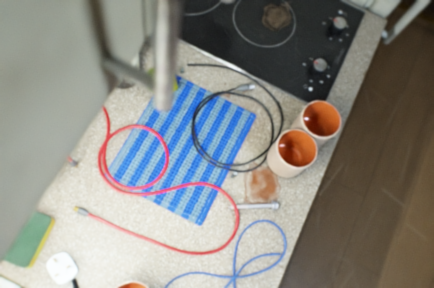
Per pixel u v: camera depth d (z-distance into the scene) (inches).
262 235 31.88
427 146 76.68
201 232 31.40
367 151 74.92
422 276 69.07
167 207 31.53
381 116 77.48
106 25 8.66
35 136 8.05
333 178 72.54
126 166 32.13
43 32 6.55
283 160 33.92
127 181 31.78
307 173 33.89
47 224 29.07
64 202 30.90
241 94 35.19
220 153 33.38
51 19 6.59
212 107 34.54
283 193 33.12
